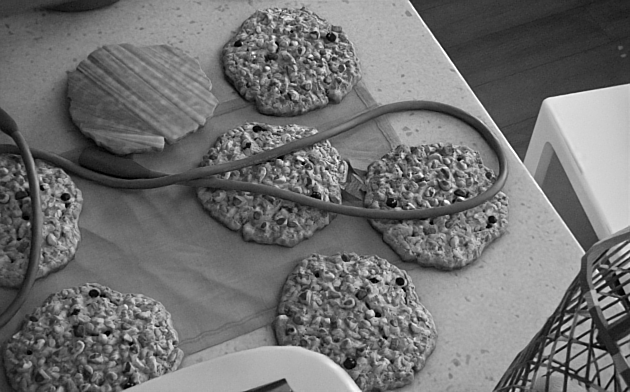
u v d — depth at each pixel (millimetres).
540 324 762
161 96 817
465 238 779
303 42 865
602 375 745
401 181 800
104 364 698
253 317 742
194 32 878
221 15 890
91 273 748
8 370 695
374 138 836
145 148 788
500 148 833
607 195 1270
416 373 732
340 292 746
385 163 812
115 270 751
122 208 779
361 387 711
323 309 737
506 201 805
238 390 507
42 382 688
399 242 776
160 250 763
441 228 781
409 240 774
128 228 770
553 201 1498
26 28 862
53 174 777
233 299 748
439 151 823
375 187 799
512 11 2130
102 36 866
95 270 749
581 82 2046
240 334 734
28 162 761
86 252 756
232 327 736
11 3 169
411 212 777
